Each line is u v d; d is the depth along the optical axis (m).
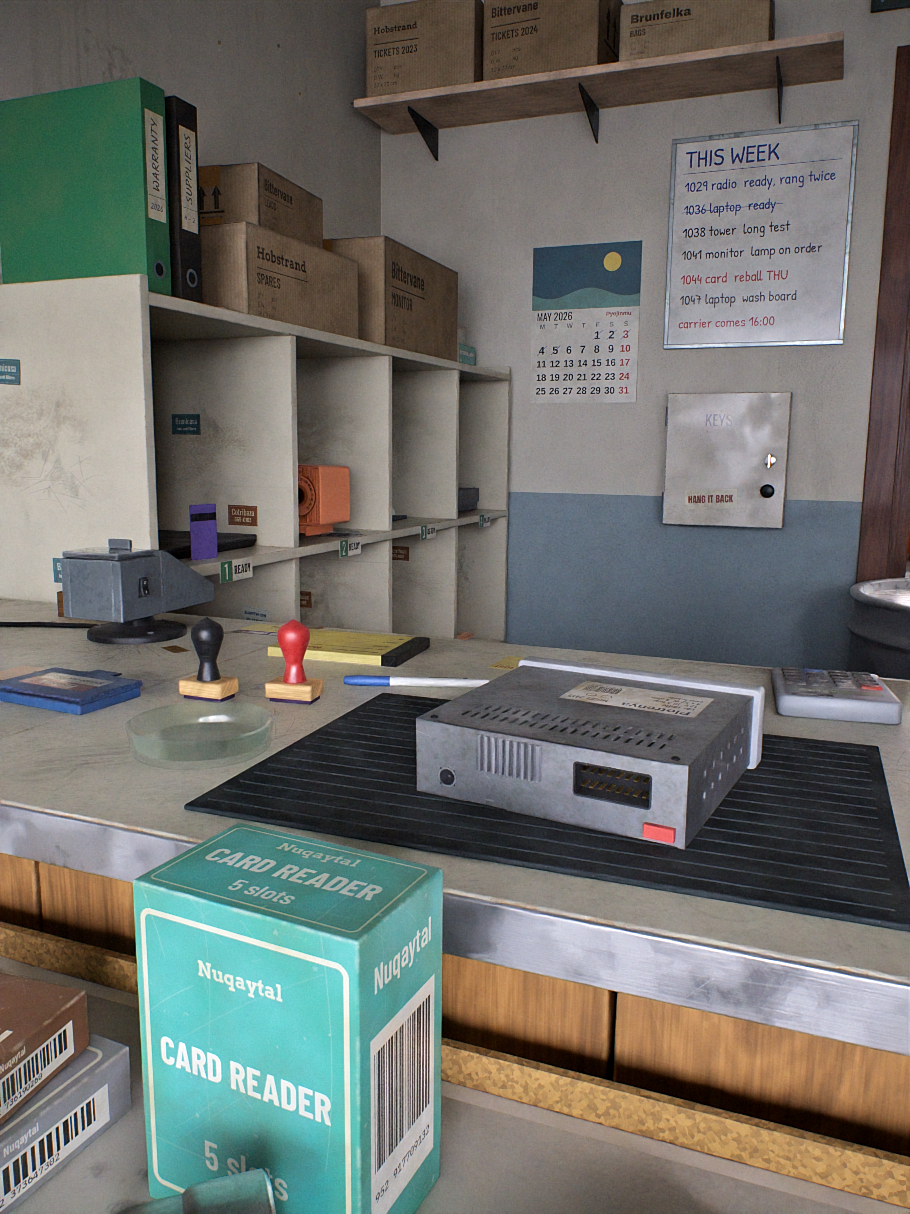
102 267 1.414
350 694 0.879
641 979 0.455
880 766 0.679
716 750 0.580
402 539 2.419
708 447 2.428
